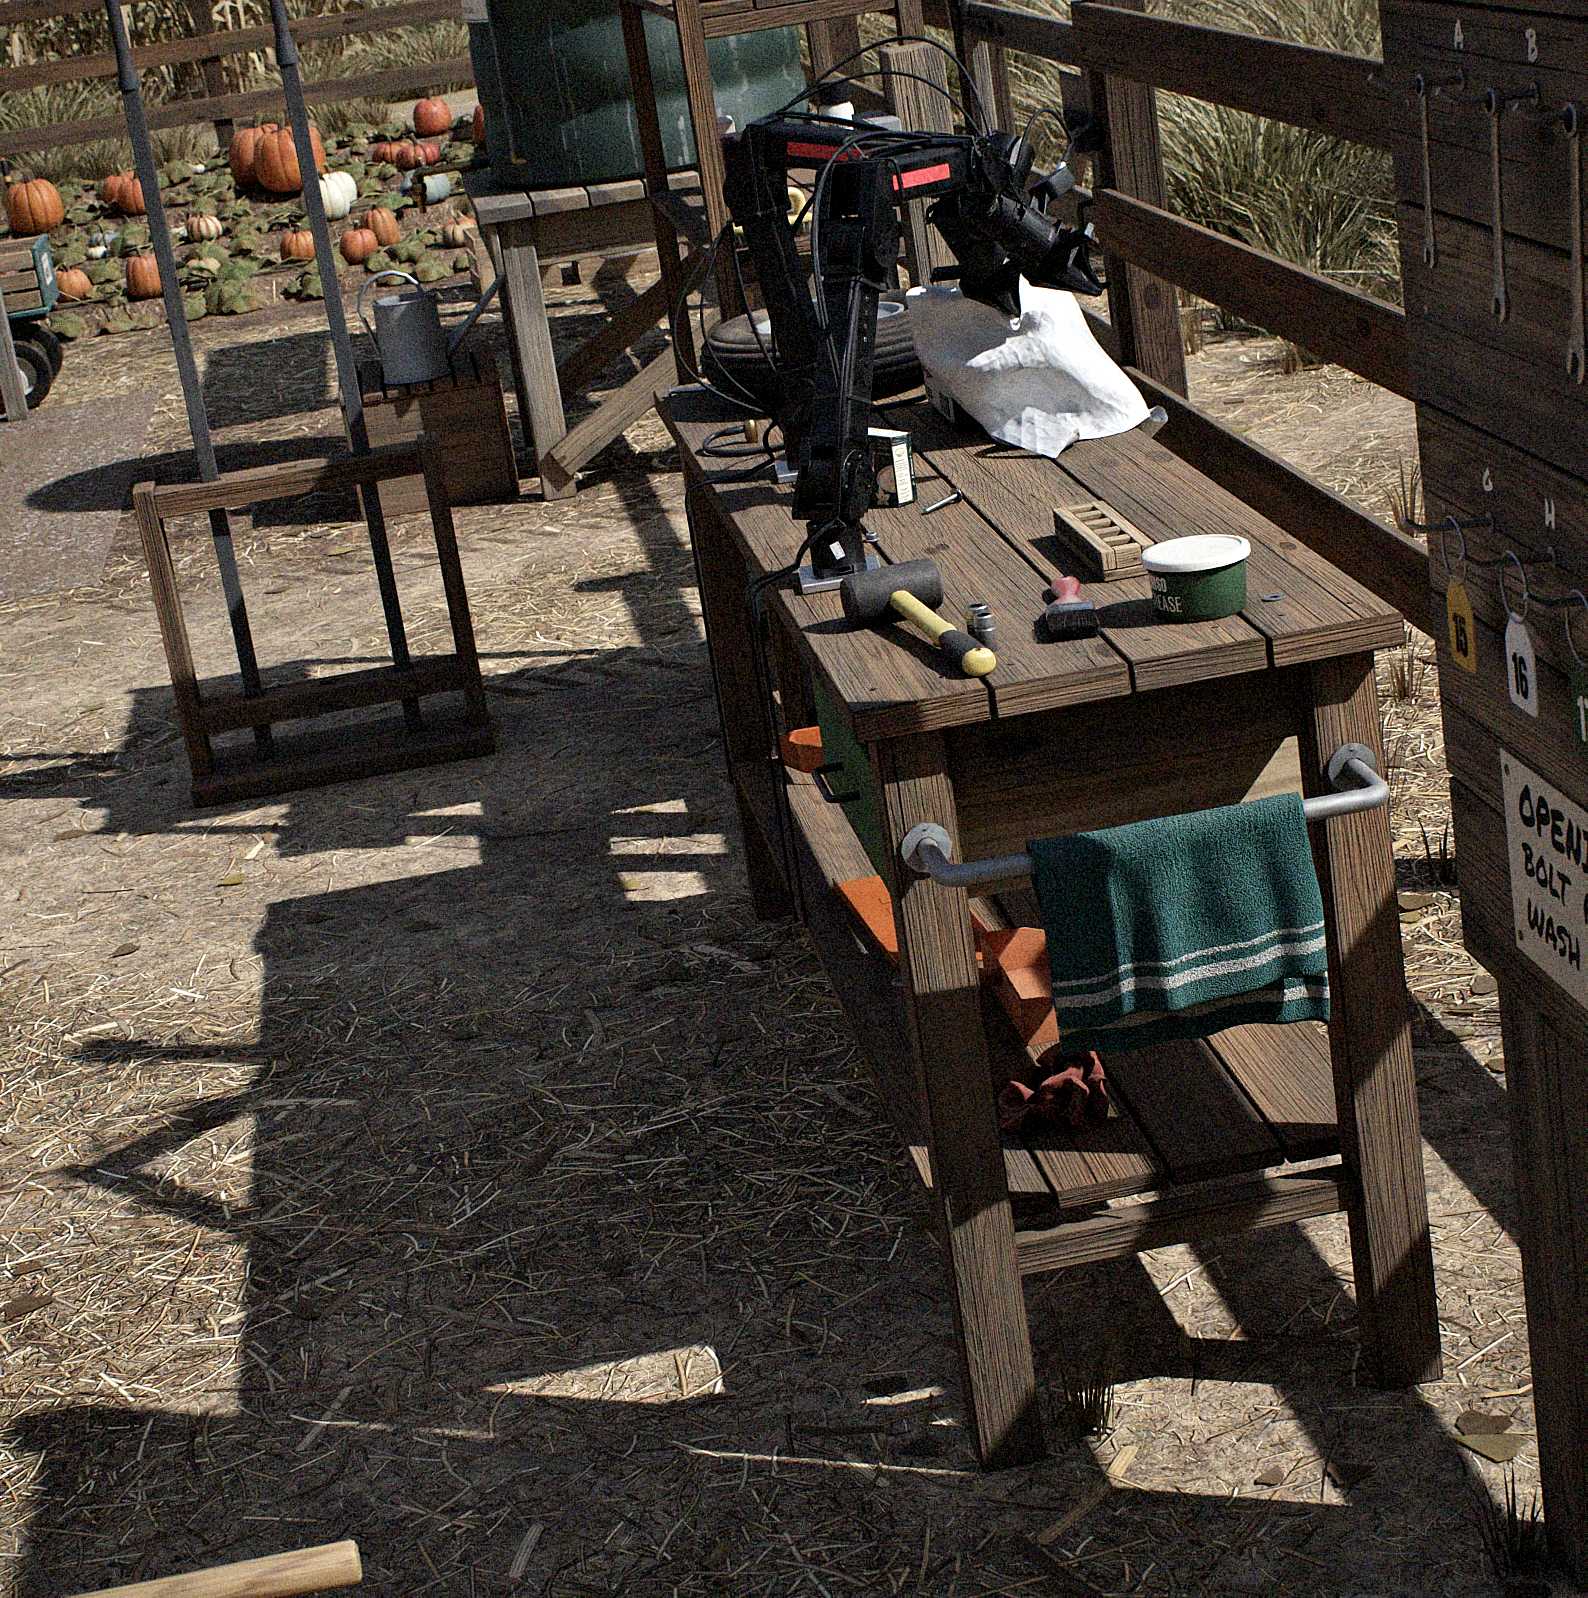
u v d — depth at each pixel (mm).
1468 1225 3767
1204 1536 3207
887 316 4621
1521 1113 2918
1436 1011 4391
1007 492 3926
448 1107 4599
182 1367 3922
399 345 8694
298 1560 2159
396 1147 4486
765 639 6071
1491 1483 3221
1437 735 5547
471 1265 4077
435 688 6370
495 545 8196
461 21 25359
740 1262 3967
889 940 4189
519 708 6635
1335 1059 3363
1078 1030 3171
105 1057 5012
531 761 6244
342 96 19771
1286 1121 3472
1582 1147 2881
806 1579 3243
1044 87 14185
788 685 5503
